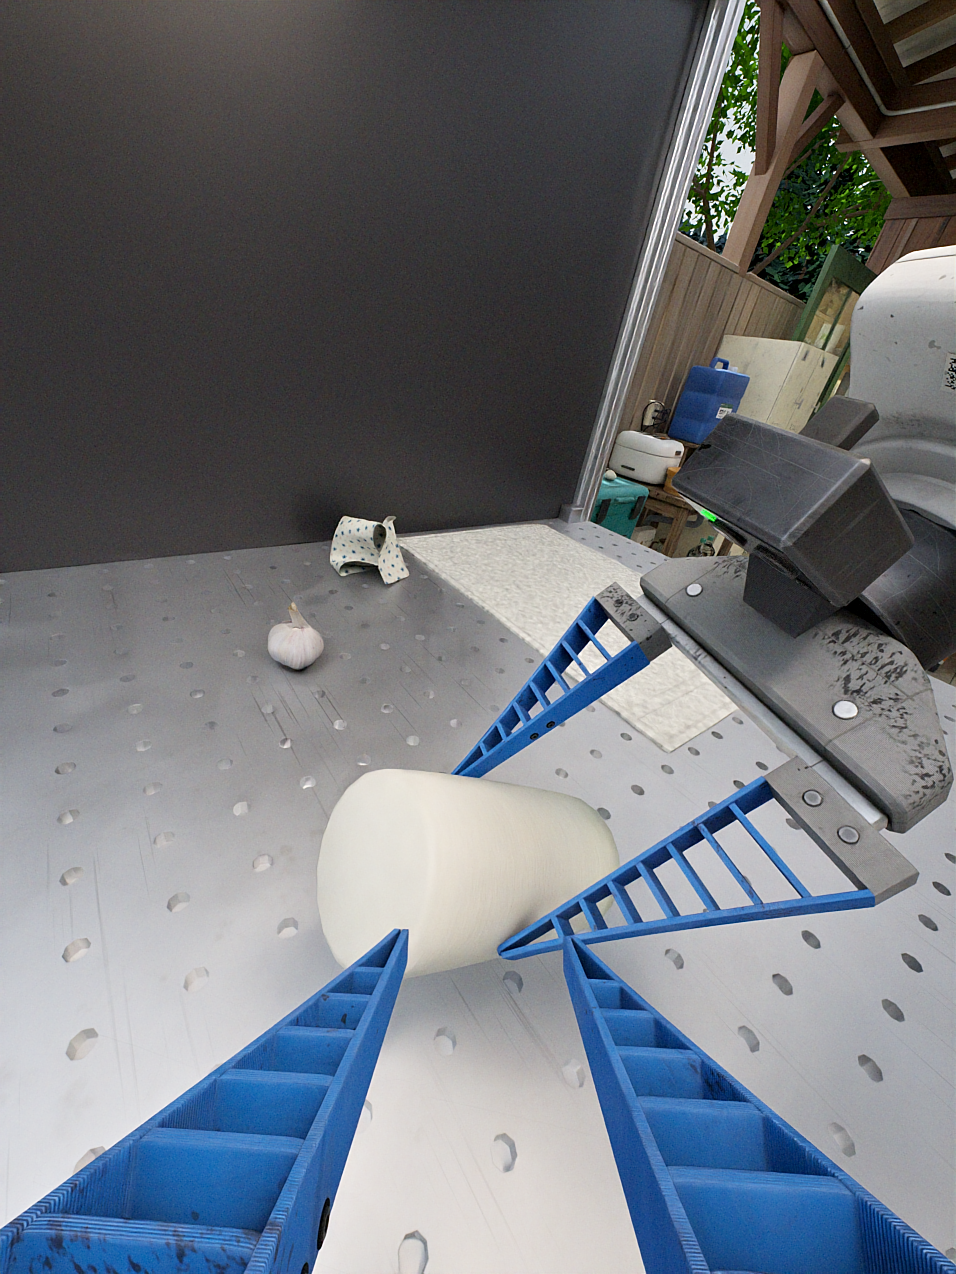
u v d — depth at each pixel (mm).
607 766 449
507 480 986
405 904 144
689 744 496
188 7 445
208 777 371
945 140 3192
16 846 305
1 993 242
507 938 167
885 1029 292
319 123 540
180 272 533
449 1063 246
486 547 888
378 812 164
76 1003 244
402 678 516
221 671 481
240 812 363
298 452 707
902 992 312
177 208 506
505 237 731
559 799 226
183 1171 59
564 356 913
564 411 984
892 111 2647
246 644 525
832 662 144
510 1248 198
